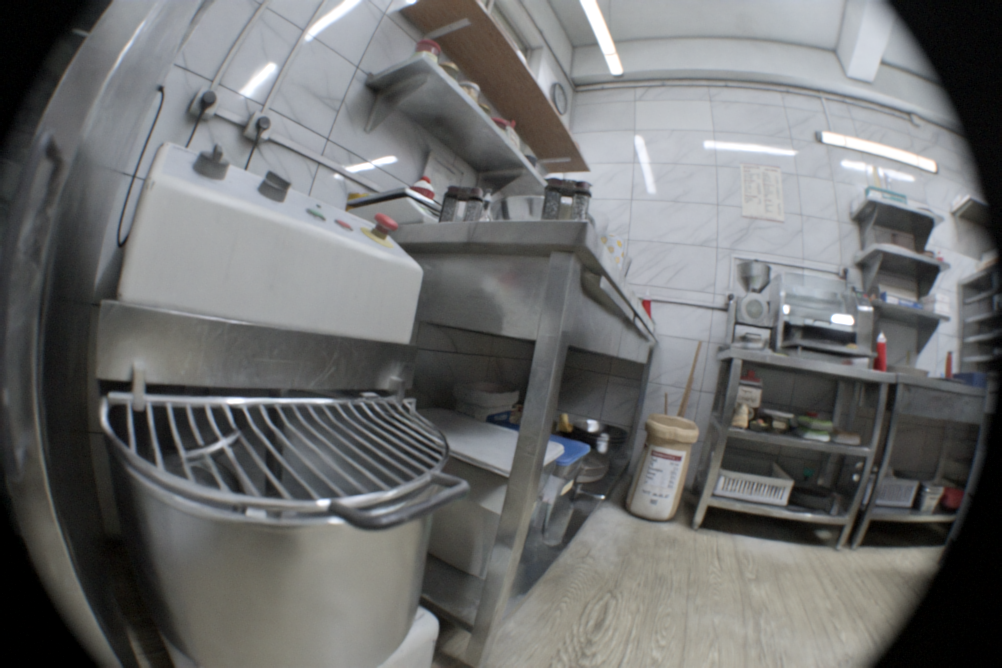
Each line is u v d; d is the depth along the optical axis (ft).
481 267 2.096
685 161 6.606
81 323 1.000
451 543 2.294
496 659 1.804
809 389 4.833
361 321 1.436
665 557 3.399
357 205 2.842
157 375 0.744
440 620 2.171
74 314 0.790
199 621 0.511
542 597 2.645
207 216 0.828
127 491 0.524
